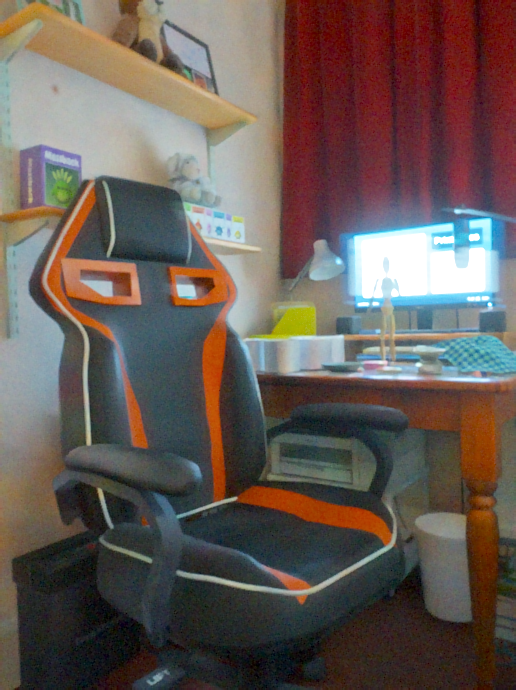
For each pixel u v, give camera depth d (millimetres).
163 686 833
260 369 1602
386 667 1409
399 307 1948
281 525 1139
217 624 814
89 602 1359
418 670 1393
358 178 2103
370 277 2004
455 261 1616
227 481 1330
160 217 1307
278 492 1273
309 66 2230
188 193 1707
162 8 1588
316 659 1364
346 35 2184
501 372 1327
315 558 932
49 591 1267
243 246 1853
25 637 1326
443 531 1784
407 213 2046
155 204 1306
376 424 1193
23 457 1408
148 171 1772
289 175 2326
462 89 1894
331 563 919
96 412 1069
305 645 830
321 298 2336
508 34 1790
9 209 1365
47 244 1156
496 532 1230
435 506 2093
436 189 2020
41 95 1458
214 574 837
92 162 1592
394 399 1339
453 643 1507
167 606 837
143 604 823
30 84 1432
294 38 2299
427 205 1974
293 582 851
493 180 1852
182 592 854
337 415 1262
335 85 2182
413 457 1879
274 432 1422
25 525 1412
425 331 1837
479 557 1231
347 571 913
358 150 2095
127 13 1564
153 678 850
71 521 1069
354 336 1957
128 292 1255
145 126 1762
